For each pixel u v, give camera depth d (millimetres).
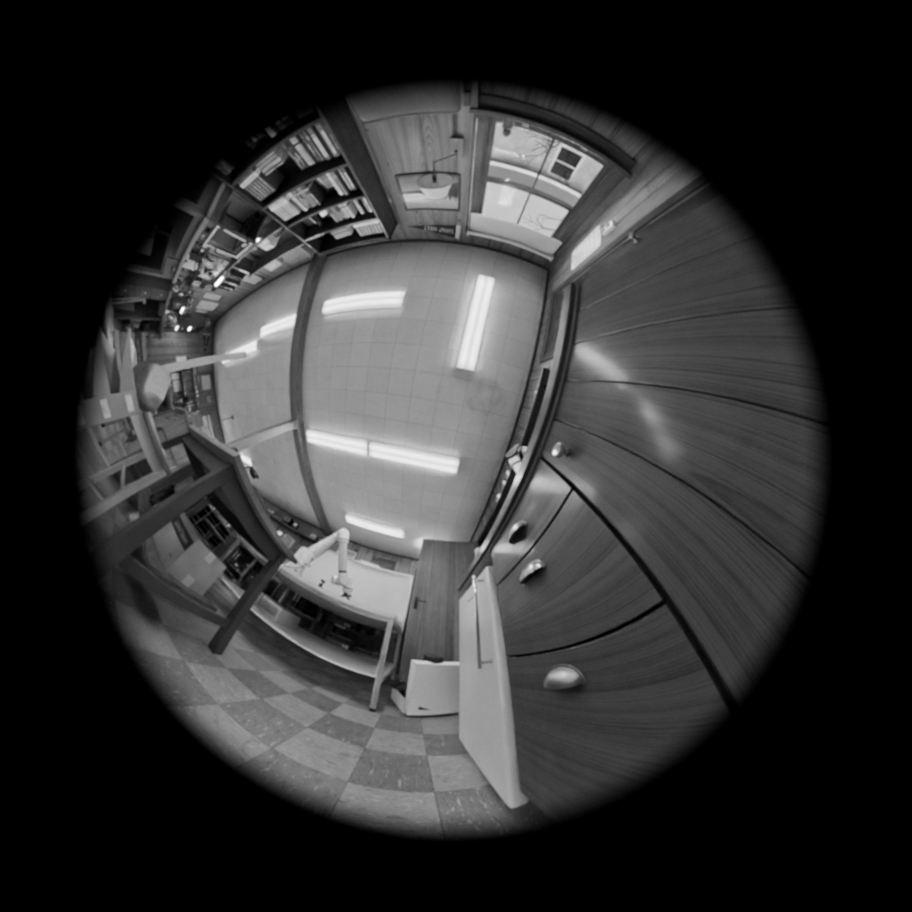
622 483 147
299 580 681
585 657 72
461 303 1213
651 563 71
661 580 50
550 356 1097
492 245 771
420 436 1870
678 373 55
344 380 1558
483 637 325
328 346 1345
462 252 881
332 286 959
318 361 1414
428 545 2127
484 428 1817
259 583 300
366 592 1627
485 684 176
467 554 2043
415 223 513
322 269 779
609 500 164
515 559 380
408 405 1715
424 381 1602
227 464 250
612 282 98
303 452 1873
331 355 1403
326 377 1520
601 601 110
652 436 104
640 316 80
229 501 248
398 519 2469
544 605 208
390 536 2688
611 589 106
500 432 1832
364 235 476
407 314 1264
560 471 299
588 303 179
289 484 2303
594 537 172
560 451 274
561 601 177
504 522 512
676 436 70
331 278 892
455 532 2565
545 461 375
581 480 233
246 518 329
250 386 1377
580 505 222
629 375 133
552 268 819
